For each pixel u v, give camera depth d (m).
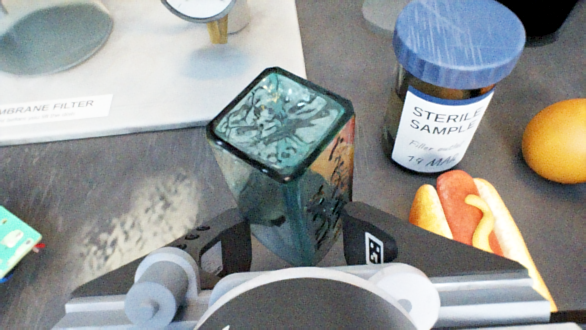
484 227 0.183
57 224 0.256
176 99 0.300
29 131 0.289
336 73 0.322
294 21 0.347
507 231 0.192
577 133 0.219
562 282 0.220
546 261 0.227
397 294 0.088
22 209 0.263
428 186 0.209
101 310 0.109
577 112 0.223
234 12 0.328
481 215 0.192
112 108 0.298
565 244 0.232
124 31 0.351
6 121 0.295
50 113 0.298
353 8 0.370
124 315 0.106
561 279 0.221
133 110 0.296
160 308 0.096
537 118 0.241
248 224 0.183
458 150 0.242
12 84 0.318
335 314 0.069
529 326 0.100
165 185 0.269
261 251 0.238
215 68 0.318
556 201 0.248
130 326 0.101
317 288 0.077
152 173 0.275
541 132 0.232
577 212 0.243
